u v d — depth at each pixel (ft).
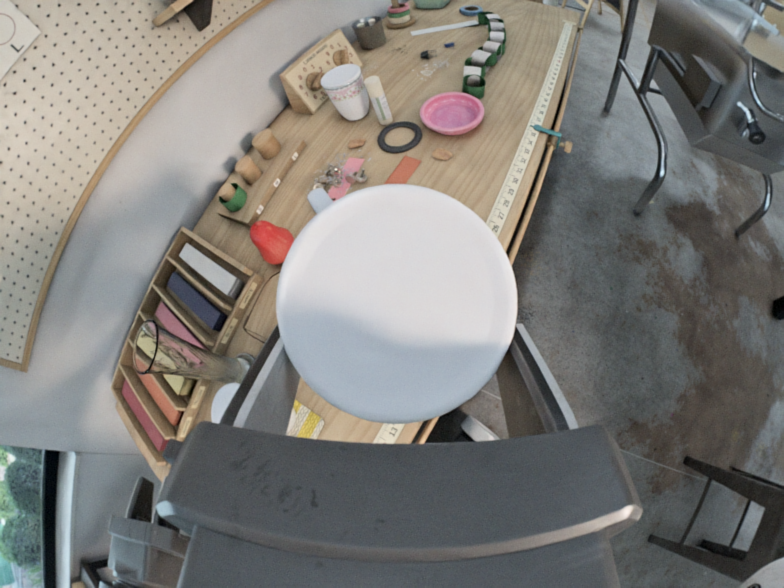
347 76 1.702
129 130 1.262
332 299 0.348
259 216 1.928
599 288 3.684
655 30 2.204
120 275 1.650
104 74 0.942
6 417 0.752
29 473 4.590
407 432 1.285
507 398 0.336
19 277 0.838
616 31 5.583
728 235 3.211
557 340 3.624
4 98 0.410
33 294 0.957
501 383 0.362
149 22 0.951
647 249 3.642
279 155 2.017
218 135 1.970
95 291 1.477
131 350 1.754
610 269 3.720
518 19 2.227
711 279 3.151
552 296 3.826
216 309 1.650
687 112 2.262
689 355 2.967
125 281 1.704
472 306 0.346
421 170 1.740
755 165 1.884
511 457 0.169
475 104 1.757
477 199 1.593
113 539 0.446
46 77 0.581
